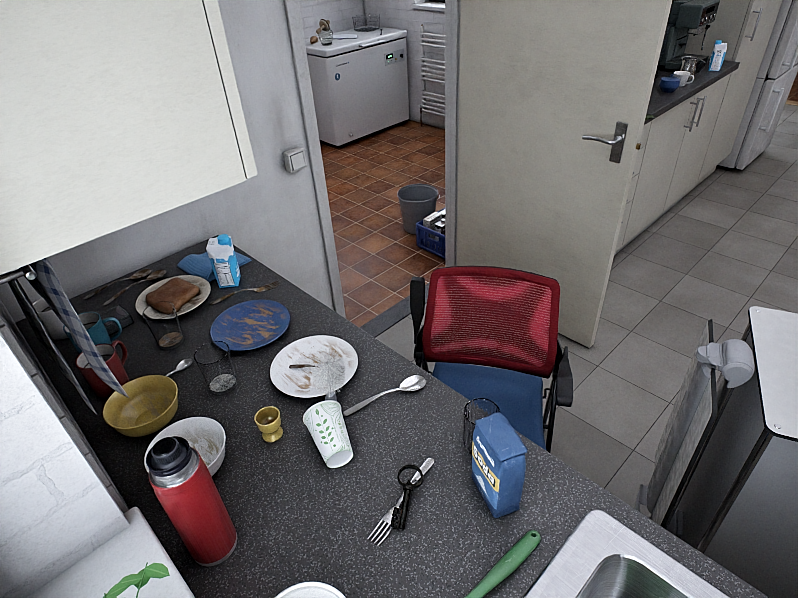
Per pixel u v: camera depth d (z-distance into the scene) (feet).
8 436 1.894
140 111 1.931
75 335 2.728
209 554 2.705
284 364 3.939
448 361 5.693
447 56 7.757
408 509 2.973
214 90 2.092
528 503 2.960
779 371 3.794
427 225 10.547
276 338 4.140
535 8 6.314
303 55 5.659
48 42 1.660
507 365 5.533
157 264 5.274
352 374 3.772
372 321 9.033
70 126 1.793
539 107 6.883
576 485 3.033
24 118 1.694
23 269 2.198
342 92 14.869
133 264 5.301
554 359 5.268
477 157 8.037
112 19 1.755
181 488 2.376
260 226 6.205
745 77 10.977
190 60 1.983
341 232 11.627
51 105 1.732
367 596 2.609
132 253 5.248
